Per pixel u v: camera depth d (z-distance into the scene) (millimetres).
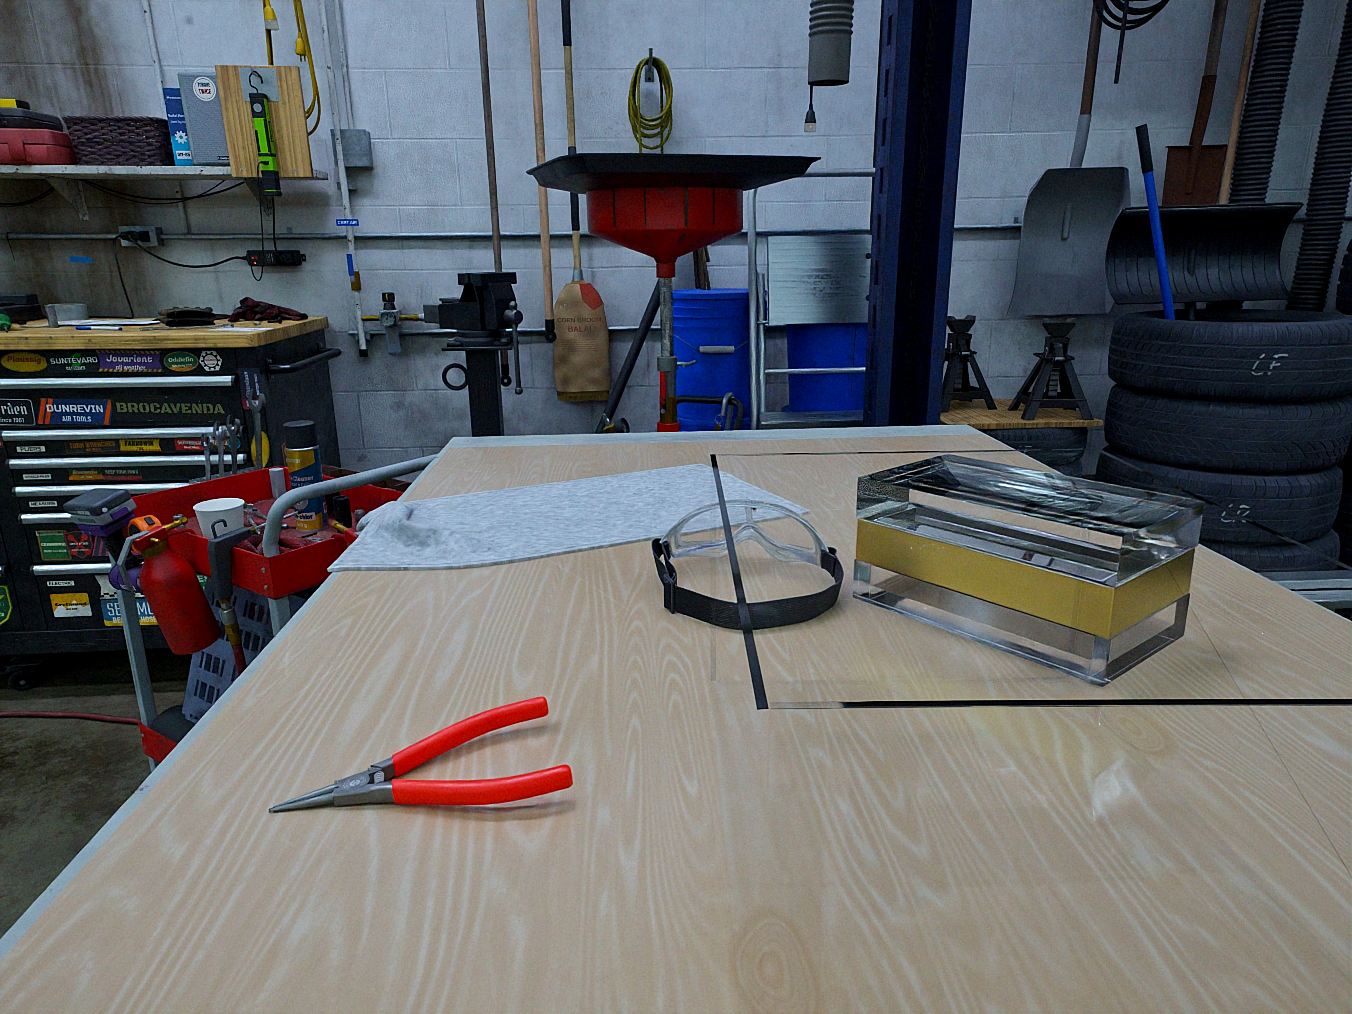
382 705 724
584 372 3002
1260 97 2838
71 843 2046
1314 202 2951
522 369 3106
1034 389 2715
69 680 2813
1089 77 2845
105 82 2803
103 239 2924
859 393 2767
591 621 877
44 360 2411
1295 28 2776
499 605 920
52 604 2596
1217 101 2989
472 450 1625
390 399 3110
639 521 1179
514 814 582
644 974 455
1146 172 2620
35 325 2641
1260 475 2574
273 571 1578
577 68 2856
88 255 2935
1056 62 2928
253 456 2509
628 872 527
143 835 571
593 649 817
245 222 2931
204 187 2896
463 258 2995
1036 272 3058
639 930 483
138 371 2430
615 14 2821
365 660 803
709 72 2880
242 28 2780
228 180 2894
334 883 524
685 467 1461
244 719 707
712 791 603
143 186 2887
